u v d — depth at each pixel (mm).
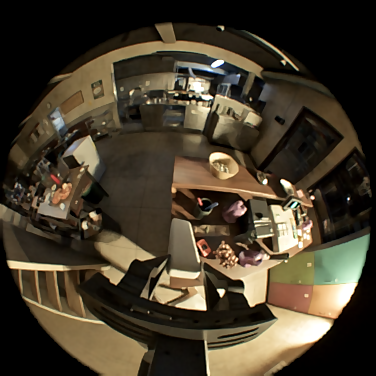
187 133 2425
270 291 963
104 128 1887
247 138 1939
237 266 414
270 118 1240
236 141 2094
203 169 446
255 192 443
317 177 614
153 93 2255
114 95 1155
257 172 515
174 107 3781
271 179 522
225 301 58
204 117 2027
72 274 544
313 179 702
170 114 2025
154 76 1510
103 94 958
